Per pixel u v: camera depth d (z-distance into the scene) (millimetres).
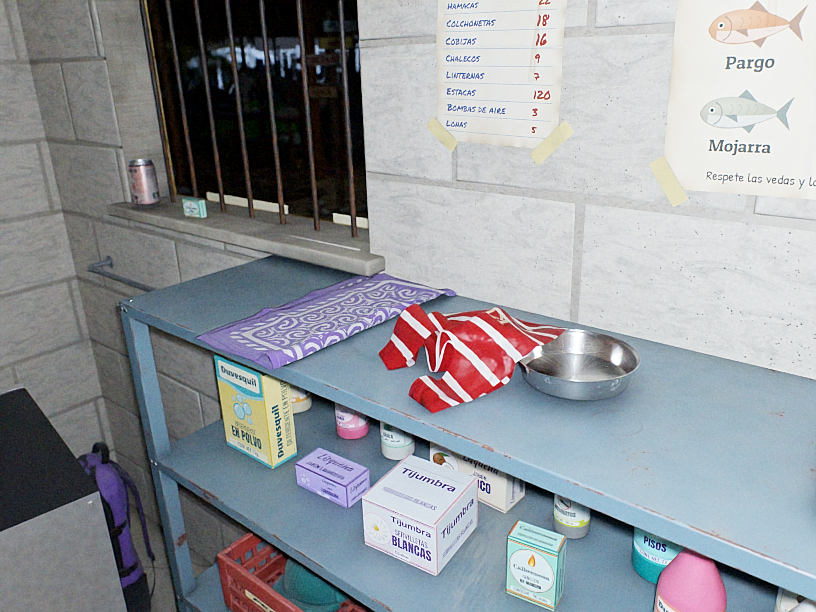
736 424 712
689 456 659
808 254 776
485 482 1078
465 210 1076
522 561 877
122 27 1681
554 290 1012
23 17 1871
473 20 962
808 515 570
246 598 1255
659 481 622
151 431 1223
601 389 740
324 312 1064
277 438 1198
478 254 1085
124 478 1822
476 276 1101
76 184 1966
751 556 532
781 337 822
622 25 835
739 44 756
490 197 1038
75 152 1910
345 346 939
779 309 814
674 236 871
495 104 980
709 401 761
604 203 921
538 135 951
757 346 844
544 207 982
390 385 822
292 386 1369
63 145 1947
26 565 1069
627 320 949
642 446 678
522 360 829
